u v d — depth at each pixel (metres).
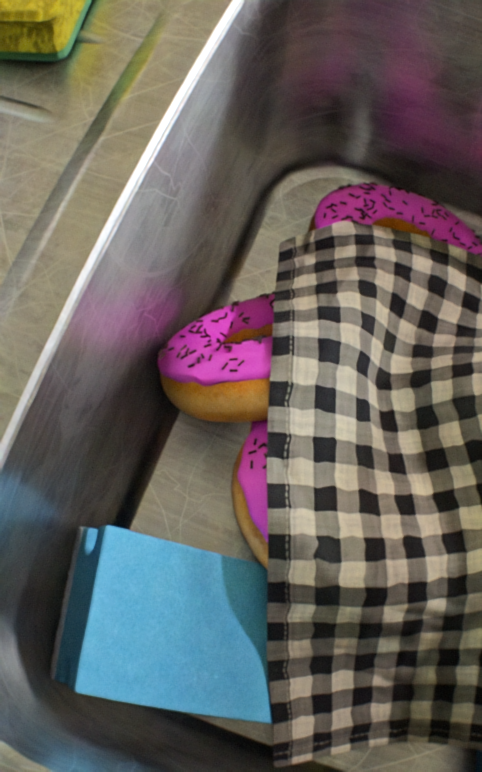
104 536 0.323
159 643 0.323
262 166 0.464
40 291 0.289
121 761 0.289
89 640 0.310
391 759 0.399
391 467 0.358
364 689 0.354
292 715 0.341
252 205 0.477
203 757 0.347
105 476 0.387
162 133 0.312
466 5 0.346
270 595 0.330
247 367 0.346
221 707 0.329
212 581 0.340
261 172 0.467
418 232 0.455
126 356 0.360
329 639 0.341
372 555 0.330
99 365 0.333
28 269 0.292
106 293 0.314
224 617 0.339
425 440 0.364
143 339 0.375
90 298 0.301
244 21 0.347
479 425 0.347
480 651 0.351
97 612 0.314
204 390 0.354
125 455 0.407
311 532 0.329
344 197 0.438
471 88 0.396
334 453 0.342
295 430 0.339
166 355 0.383
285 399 0.341
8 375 0.280
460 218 0.492
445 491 0.358
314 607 0.331
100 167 0.304
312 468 0.338
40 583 0.345
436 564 0.341
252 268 0.480
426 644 0.352
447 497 0.357
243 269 0.480
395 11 0.368
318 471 0.338
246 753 0.388
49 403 0.296
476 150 0.438
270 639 0.338
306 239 0.417
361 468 0.346
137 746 0.321
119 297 0.328
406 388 0.372
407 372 0.377
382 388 0.373
